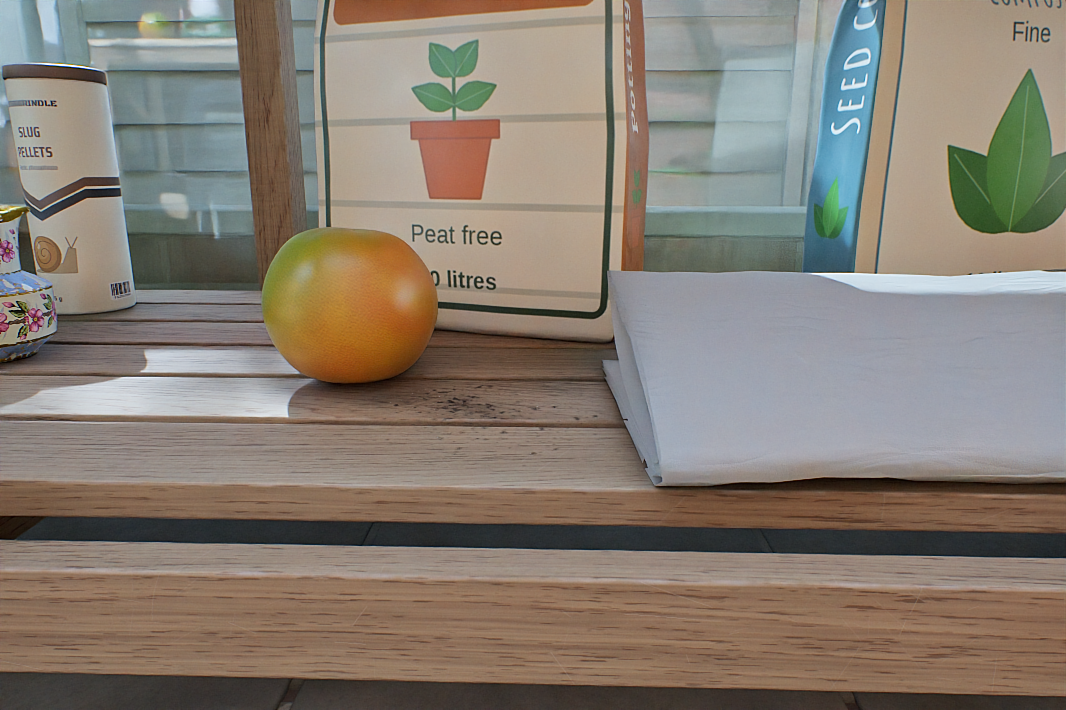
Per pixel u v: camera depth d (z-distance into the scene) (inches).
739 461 11.33
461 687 21.89
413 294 16.37
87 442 13.88
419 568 11.14
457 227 22.18
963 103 21.51
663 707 21.09
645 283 16.56
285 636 11.25
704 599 10.86
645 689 21.82
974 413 12.10
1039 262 23.34
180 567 11.15
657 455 11.68
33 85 23.90
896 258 22.35
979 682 11.06
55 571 11.11
